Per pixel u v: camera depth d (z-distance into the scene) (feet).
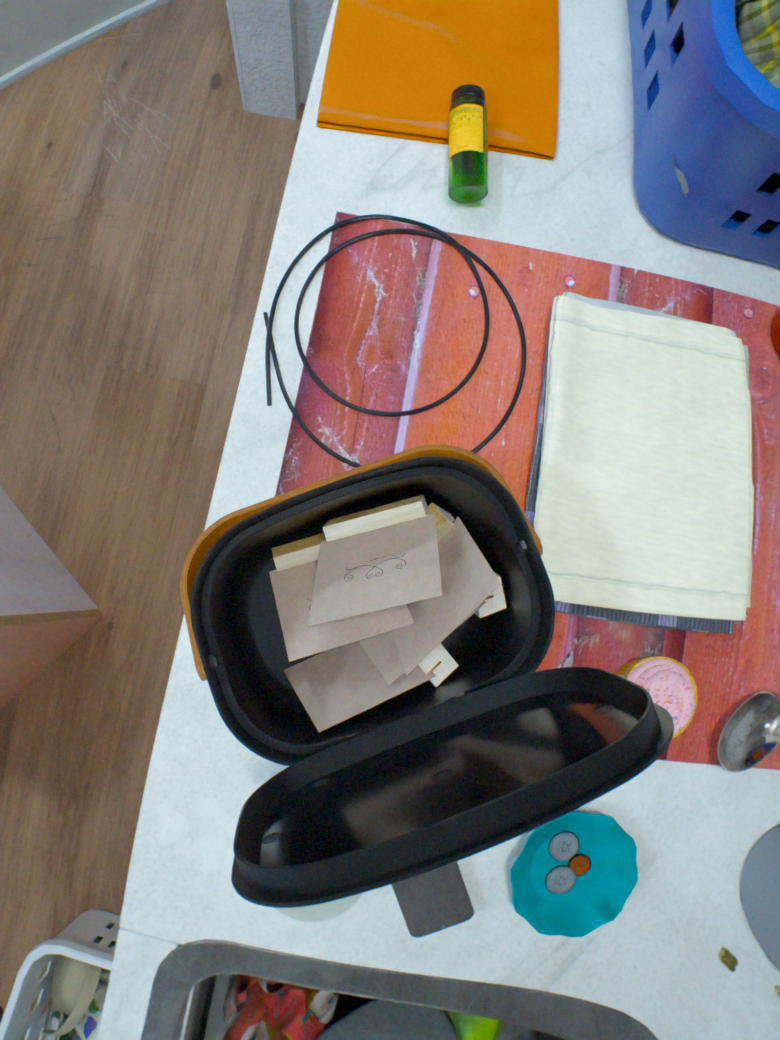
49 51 5.447
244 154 5.313
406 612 1.478
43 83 5.470
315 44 4.749
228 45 5.539
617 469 1.733
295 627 1.496
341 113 1.983
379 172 1.982
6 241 5.153
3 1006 4.025
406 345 1.859
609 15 2.127
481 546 1.601
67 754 4.386
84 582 4.622
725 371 1.789
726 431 1.755
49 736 4.409
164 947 1.543
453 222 1.949
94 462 4.796
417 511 1.519
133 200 5.226
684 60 1.547
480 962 1.538
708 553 1.688
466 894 1.527
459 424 1.813
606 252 1.933
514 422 1.815
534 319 1.876
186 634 1.708
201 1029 2.013
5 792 4.321
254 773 1.640
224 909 1.569
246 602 1.701
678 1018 1.514
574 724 1.008
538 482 1.708
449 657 1.460
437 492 1.600
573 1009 1.506
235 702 1.269
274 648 1.682
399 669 1.446
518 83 2.037
